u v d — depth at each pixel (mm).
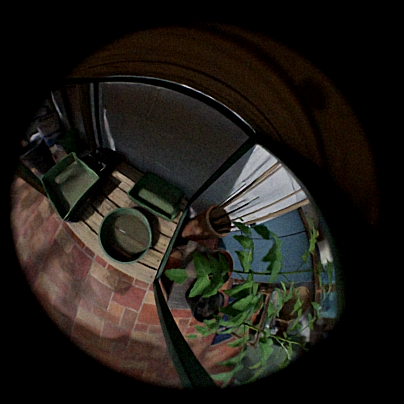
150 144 325
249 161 278
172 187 427
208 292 127
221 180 393
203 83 55
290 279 165
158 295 154
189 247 337
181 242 673
